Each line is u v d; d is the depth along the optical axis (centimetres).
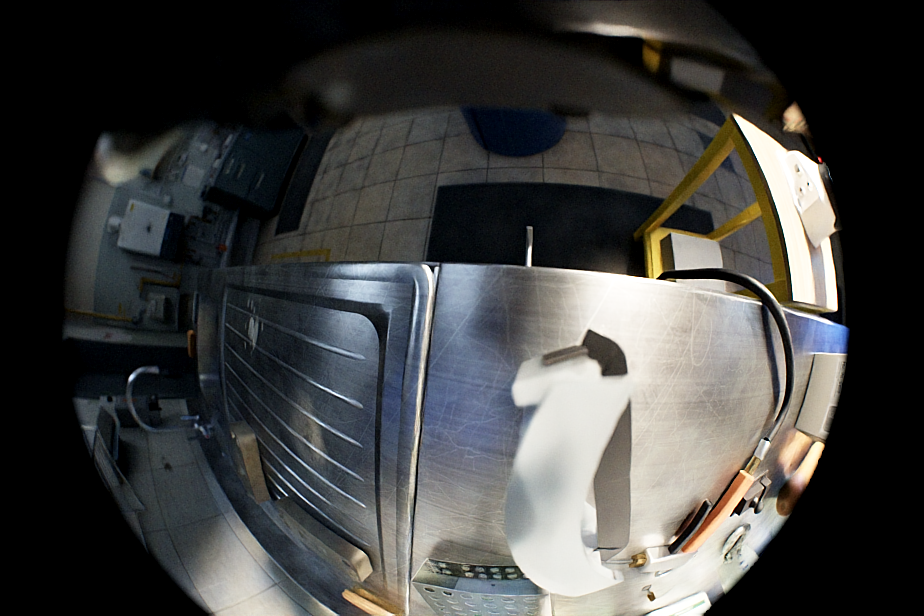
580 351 8.5
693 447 8.1
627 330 11.5
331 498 19.3
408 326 16.6
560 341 13.0
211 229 142.3
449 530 13.6
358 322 19.1
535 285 13.8
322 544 16.1
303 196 169.9
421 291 16.3
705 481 6.5
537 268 13.9
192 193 107.6
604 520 7.3
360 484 17.8
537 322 13.6
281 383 23.3
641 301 11.3
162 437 21.6
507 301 14.3
